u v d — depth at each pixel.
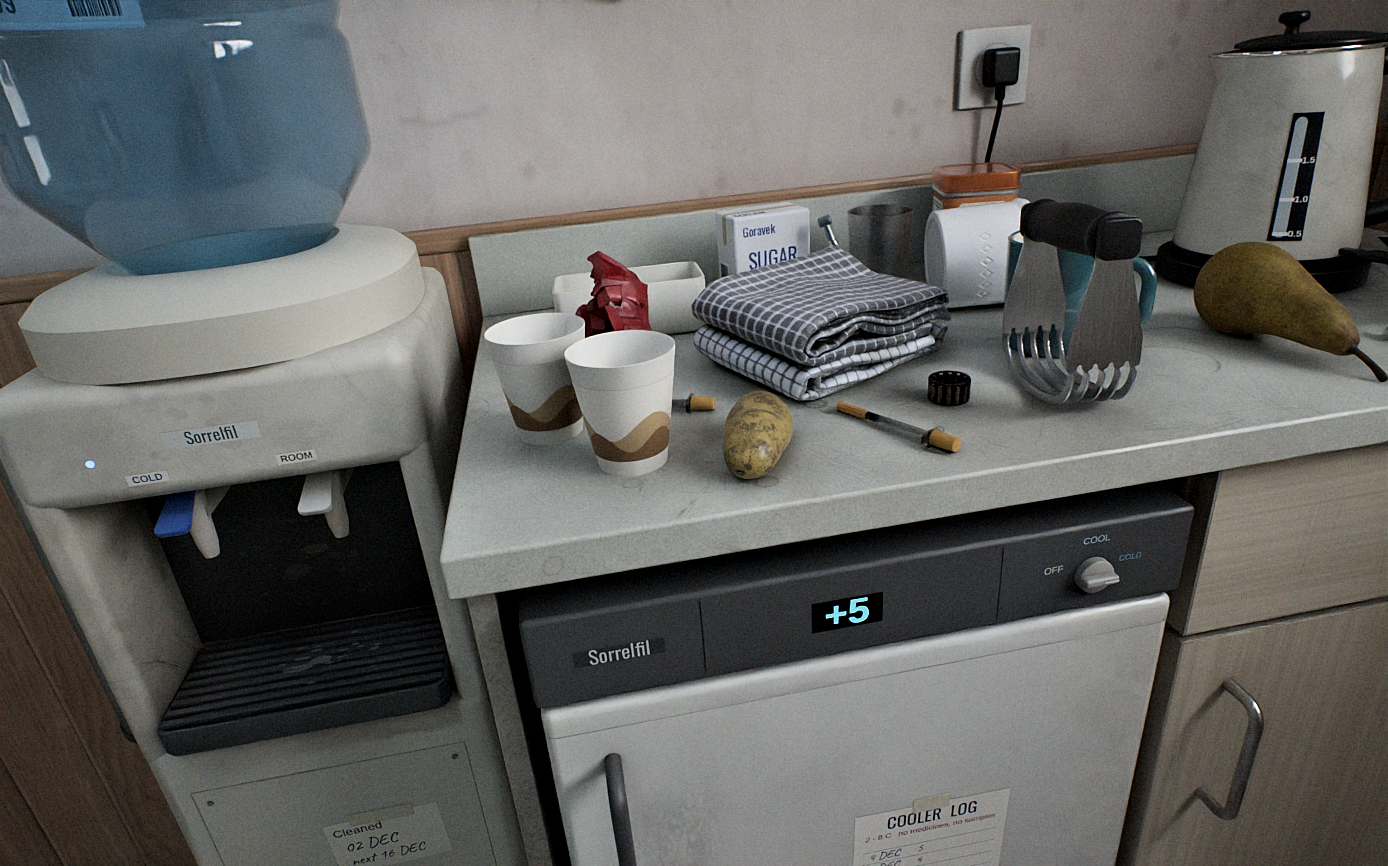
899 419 0.586
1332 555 0.612
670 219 0.913
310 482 0.671
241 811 0.760
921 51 0.914
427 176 0.877
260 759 0.741
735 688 0.553
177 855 1.175
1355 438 0.549
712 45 0.874
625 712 0.545
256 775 0.747
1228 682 0.645
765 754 0.583
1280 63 0.715
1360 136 0.718
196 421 0.608
